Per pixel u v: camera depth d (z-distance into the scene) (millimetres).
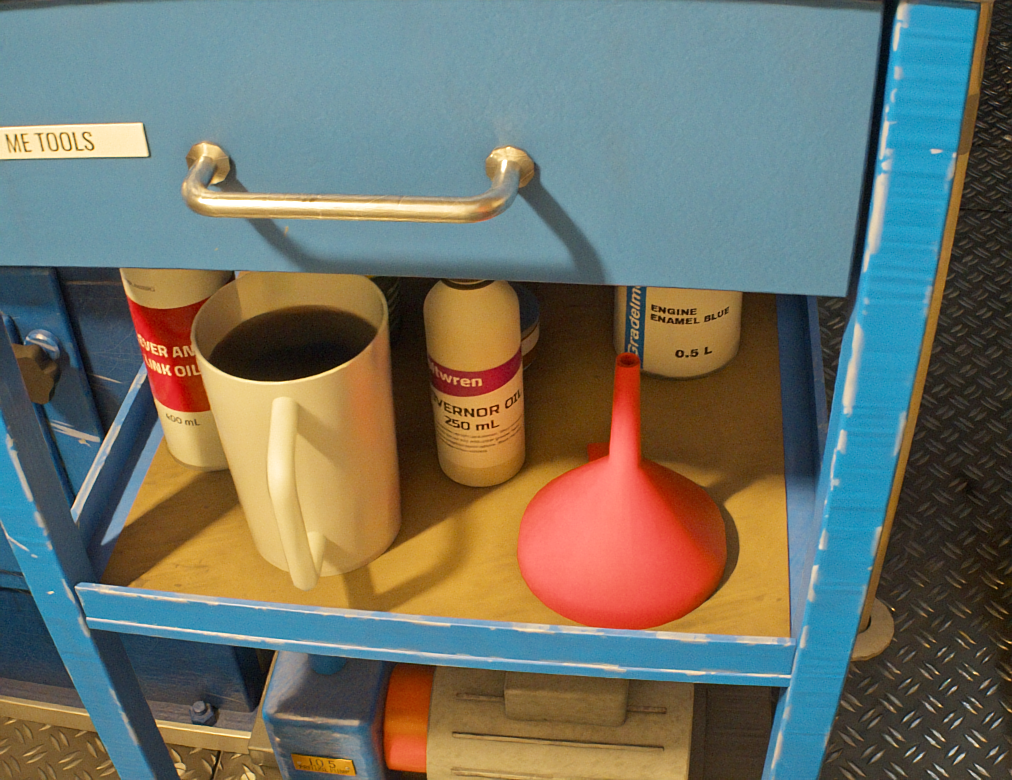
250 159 499
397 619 676
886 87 451
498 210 466
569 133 477
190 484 791
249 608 685
